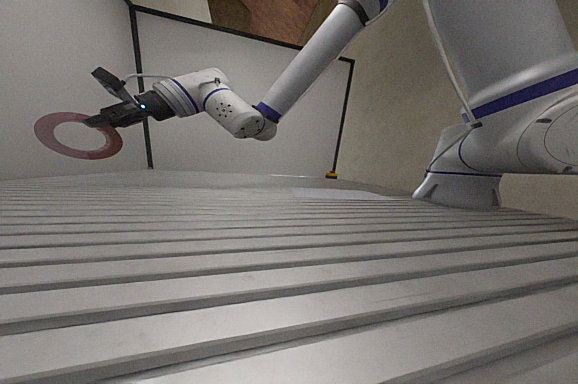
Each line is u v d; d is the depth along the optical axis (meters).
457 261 0.171
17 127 0.471
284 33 4.283
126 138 0.913
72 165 0.627
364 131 2.188
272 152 1.314
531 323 0.102
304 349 0.080
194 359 0.080
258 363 0.073
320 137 1.369
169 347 0.077
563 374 0.076
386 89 1.870
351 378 0.070
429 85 1.440
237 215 0.274
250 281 0.123
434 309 0.118
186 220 0.240
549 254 0.203
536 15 0.254
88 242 0.164
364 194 0.598
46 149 0.542
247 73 1.127
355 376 0.071
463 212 0.406
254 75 1.139
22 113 0.481
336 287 0.132
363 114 2.214
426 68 1.467
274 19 4.039
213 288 0.114
